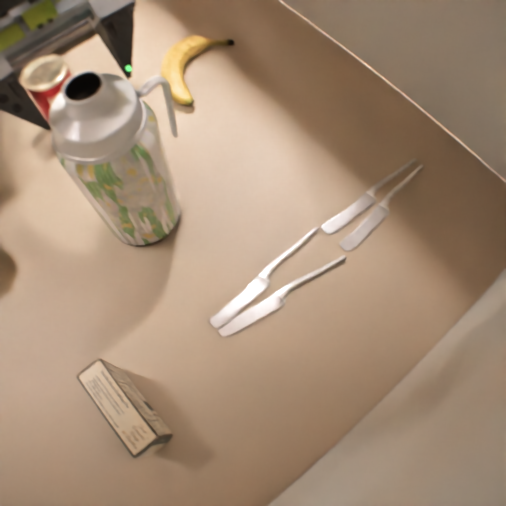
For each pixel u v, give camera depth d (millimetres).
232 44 734
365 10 643
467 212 605
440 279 564
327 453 472
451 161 642
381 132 663
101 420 492
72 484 461
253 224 597
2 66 328
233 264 573
